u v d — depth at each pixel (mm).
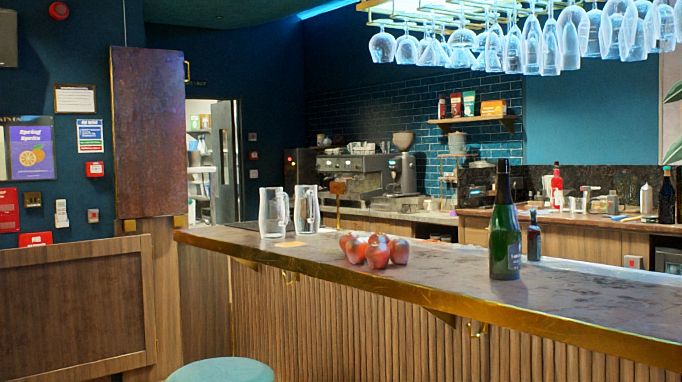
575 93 4457
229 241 2545
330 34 6774
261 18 6195
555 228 3774
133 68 3846
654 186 4028
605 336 1214
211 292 3111
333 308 2447
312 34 7047
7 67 3363
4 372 3500
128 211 3890
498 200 1671
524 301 1435
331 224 5943
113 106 3791
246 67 6791
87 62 3781
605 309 1346
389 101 6061
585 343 1249
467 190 4398
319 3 5977
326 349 2512
